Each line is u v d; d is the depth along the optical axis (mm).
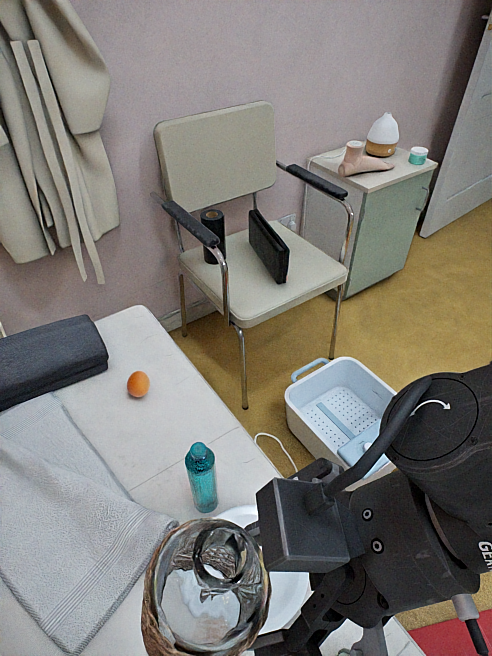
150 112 1302
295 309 1983
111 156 1309
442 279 2152
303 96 1596
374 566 247
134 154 1347
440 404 212
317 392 1545
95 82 1096
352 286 1913
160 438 752
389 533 246
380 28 1625
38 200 1165
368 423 1489
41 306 1460
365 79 1725
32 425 766
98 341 835
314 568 226
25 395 795
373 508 260
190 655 274
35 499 666
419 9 1683
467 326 1897
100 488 649
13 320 1430
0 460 702
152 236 1559
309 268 1441
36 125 1093
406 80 1864
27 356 794
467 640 1052
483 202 2728
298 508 229
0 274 1317
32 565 597
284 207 1871
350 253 1792
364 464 206
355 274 1869
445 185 2231
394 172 1670
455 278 2158
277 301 1322
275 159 1528
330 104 1693
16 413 782
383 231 1802
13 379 762
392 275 2177
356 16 1534
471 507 205
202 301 1896
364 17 1556
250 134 1424
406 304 2009
